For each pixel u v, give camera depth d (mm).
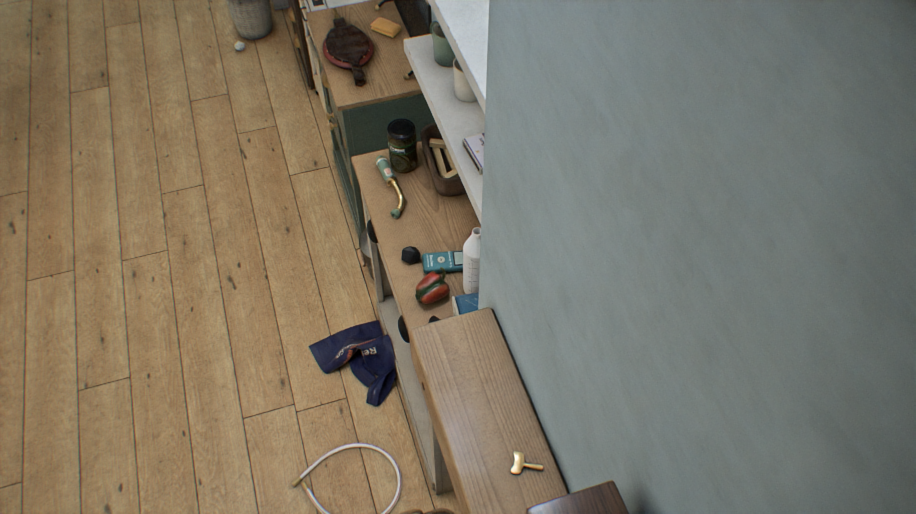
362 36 2828
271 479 2689
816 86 509
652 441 945
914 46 426
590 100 871
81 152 3650
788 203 569
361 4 3023
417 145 2468
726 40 593
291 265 3251
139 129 3746
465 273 2029
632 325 916
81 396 2881
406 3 2783
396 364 2888
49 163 3606
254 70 4013
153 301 3139
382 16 2977
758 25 551
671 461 903
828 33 486
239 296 3155
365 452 2750
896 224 471
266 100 3874
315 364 2965
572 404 1239
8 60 4058
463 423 1467
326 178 3553
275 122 3779
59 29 4218
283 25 4244
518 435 1452
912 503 519
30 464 2721
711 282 708
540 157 1089
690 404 815
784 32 526
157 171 3577
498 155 1298
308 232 3359
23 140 3698
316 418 2829
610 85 811
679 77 673
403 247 2218
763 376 661
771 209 591
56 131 3736
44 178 3549
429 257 2165
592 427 1167
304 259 3270
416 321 2066
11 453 2745
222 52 4102
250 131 3739
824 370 577
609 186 879
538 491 1387
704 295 727
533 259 1250
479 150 1862
